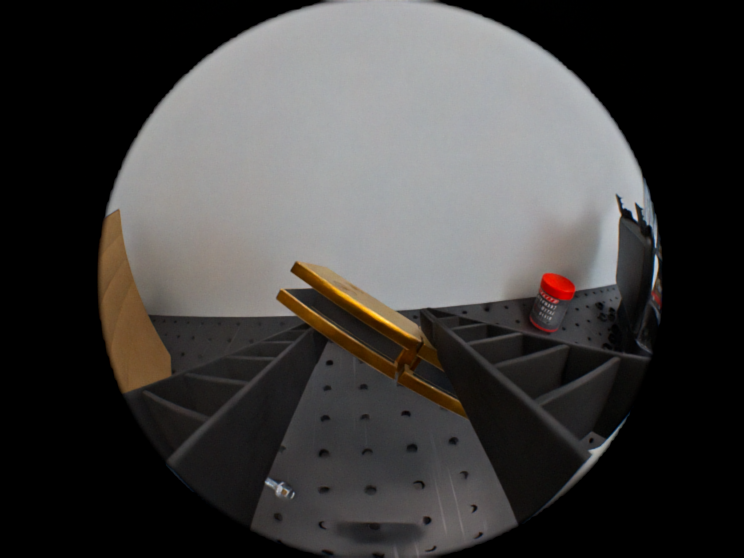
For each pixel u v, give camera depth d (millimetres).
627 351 249
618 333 324
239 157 295
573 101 249
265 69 224
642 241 182
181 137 247
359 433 243
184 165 277
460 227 390
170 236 335
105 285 108
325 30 196
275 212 349
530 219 390
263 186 326
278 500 148
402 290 442
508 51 213
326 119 287
